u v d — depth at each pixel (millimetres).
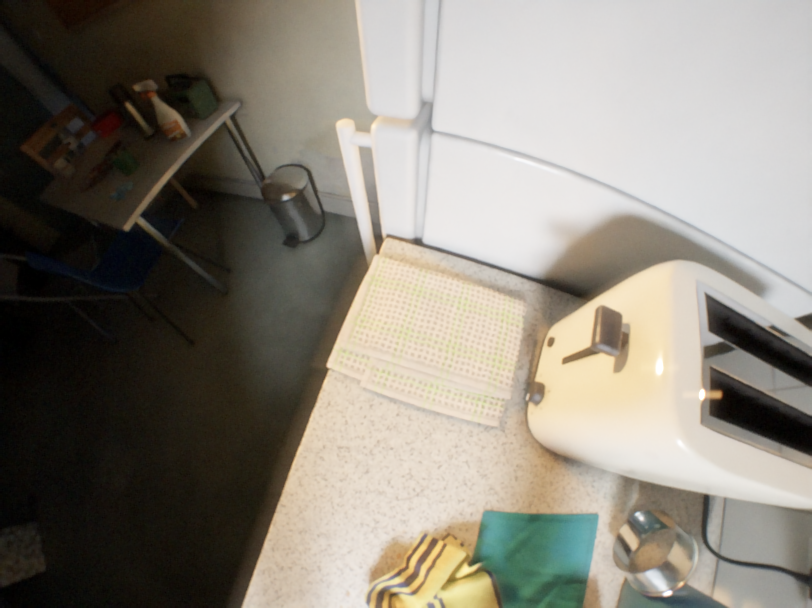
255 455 1059
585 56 116
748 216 138
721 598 154
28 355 1230
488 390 287
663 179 159
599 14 92
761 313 123
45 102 1121
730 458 91
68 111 841
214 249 1493
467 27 127
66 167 828
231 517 941
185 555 848
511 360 297
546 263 321
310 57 713
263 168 1358
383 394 298
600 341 150
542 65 133
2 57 756
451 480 260
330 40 646
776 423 121
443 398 290
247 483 1007
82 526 838
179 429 1090
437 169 254
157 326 1306
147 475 987
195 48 709
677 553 147
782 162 95
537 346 314
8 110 913
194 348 1254
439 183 271
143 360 1226
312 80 799
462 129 203
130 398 1140
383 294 337
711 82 90
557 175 207
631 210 200
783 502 85
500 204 266
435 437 279
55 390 1136
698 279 135
